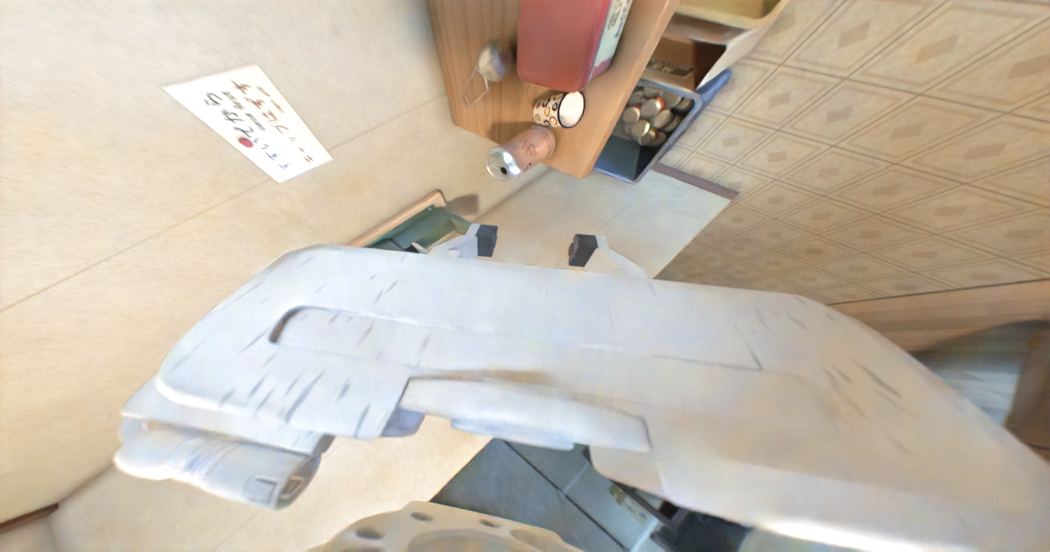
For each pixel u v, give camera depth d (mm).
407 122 459
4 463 443
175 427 59
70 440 498
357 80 357
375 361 59
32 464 482
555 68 255
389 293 76
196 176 320
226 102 288
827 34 554
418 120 470
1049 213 568
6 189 237
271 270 83
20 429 416
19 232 261
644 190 968
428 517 61
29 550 544
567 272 86
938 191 640
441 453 612
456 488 1698
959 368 967
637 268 99
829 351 63
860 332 65
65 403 433
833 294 1032
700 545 3617
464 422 54
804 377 58
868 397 53
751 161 830
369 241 612
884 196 707
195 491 603
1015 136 518
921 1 466
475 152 651
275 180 386
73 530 581
